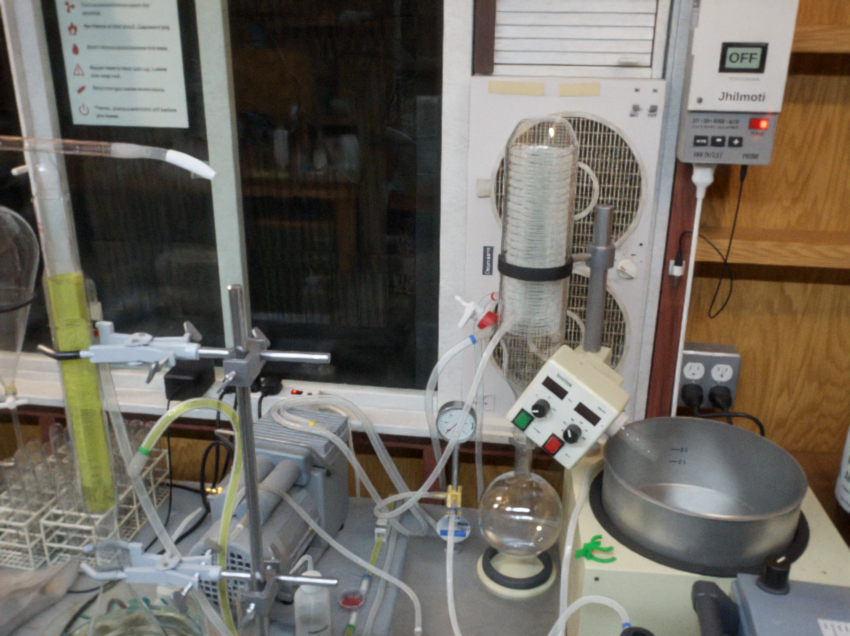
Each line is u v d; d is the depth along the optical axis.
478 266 1.339
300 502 1.262
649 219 1.269
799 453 1.382
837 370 1.424
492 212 1.303
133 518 1.436
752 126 1.150
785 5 1.083
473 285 1.352
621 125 1.224
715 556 0.974
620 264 1.288
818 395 1.446
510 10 1.229
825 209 1.330
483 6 1.213
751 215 1.352
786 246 1.274
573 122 1.250
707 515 0.956
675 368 1.381
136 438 1.706
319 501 1.287
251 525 0.803
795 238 1.296
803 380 1.440
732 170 1.331
